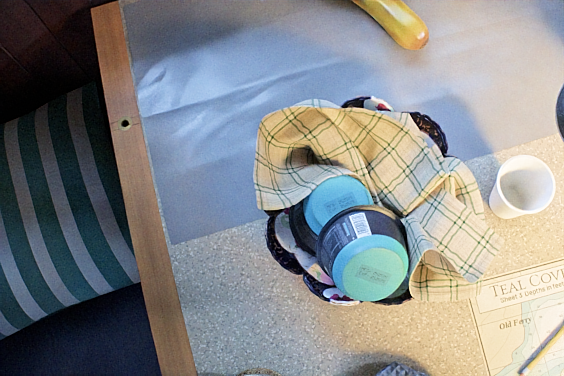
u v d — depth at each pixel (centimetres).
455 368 73.0
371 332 74.3
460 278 66.6
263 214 78.4
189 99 82.8
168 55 84.7
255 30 85.5
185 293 75.9
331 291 70.6
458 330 74.2
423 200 72.5
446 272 67.5
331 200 69.4
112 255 93.7
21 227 92.0
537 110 81.8
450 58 84.0
